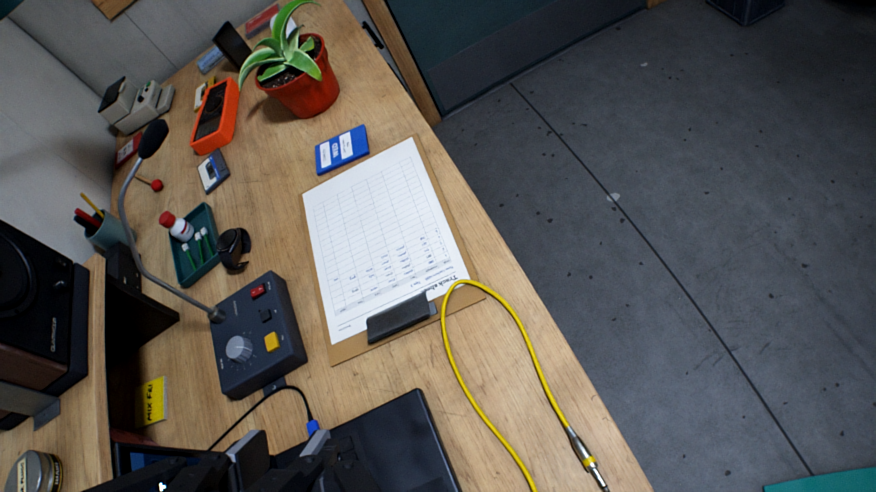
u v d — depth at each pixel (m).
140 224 0.967
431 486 0.512
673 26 1.672
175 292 0.616
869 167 1.181
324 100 0.875
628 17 1.767
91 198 1.009
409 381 0.598
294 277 0.738
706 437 1.073
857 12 1.413
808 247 1.164
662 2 1.746
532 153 1.631
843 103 1.292
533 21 1.637
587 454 0.478
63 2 0.999
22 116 0.883
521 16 1.604
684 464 1.066
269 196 0.843
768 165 1.307
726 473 1.018
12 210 0.756
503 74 1.785
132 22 1.116
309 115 0.892
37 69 0.997
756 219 1.256
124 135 1.200
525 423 0.527
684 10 1.690
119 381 0.784
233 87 1.023
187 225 0.854
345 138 0.824
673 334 1.215
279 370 0.647
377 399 0.602
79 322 0.544
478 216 0.670
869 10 1.400
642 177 1.447
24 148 0.851
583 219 1.457
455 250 0.654
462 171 1.700
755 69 1.464
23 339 0.445
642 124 1.530
